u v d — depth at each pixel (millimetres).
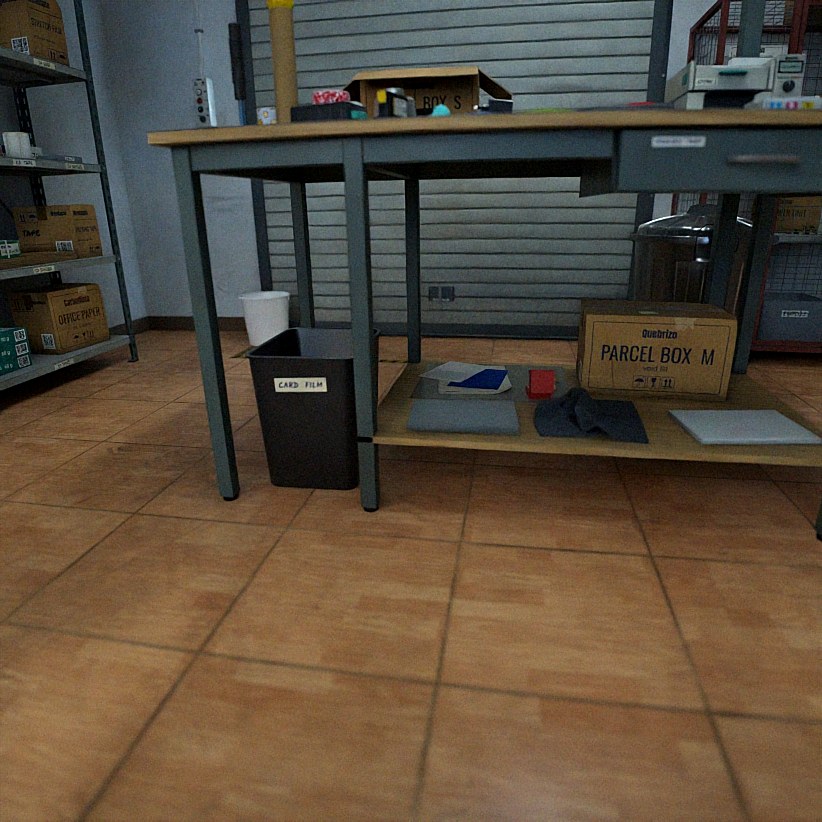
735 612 988
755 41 1482
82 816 655
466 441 1244
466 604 1029
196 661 901
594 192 1270
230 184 3140
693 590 1050
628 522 1286
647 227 1953
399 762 729
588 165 1391
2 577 1111
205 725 785
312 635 958
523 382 1651
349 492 1448
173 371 2584
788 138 938
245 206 3169
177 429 1886
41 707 809
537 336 3080
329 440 1403
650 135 975
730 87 1244
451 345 2982
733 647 908
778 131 937
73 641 942
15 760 724
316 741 760
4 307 2473
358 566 1145
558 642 932
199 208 1185
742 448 1180
